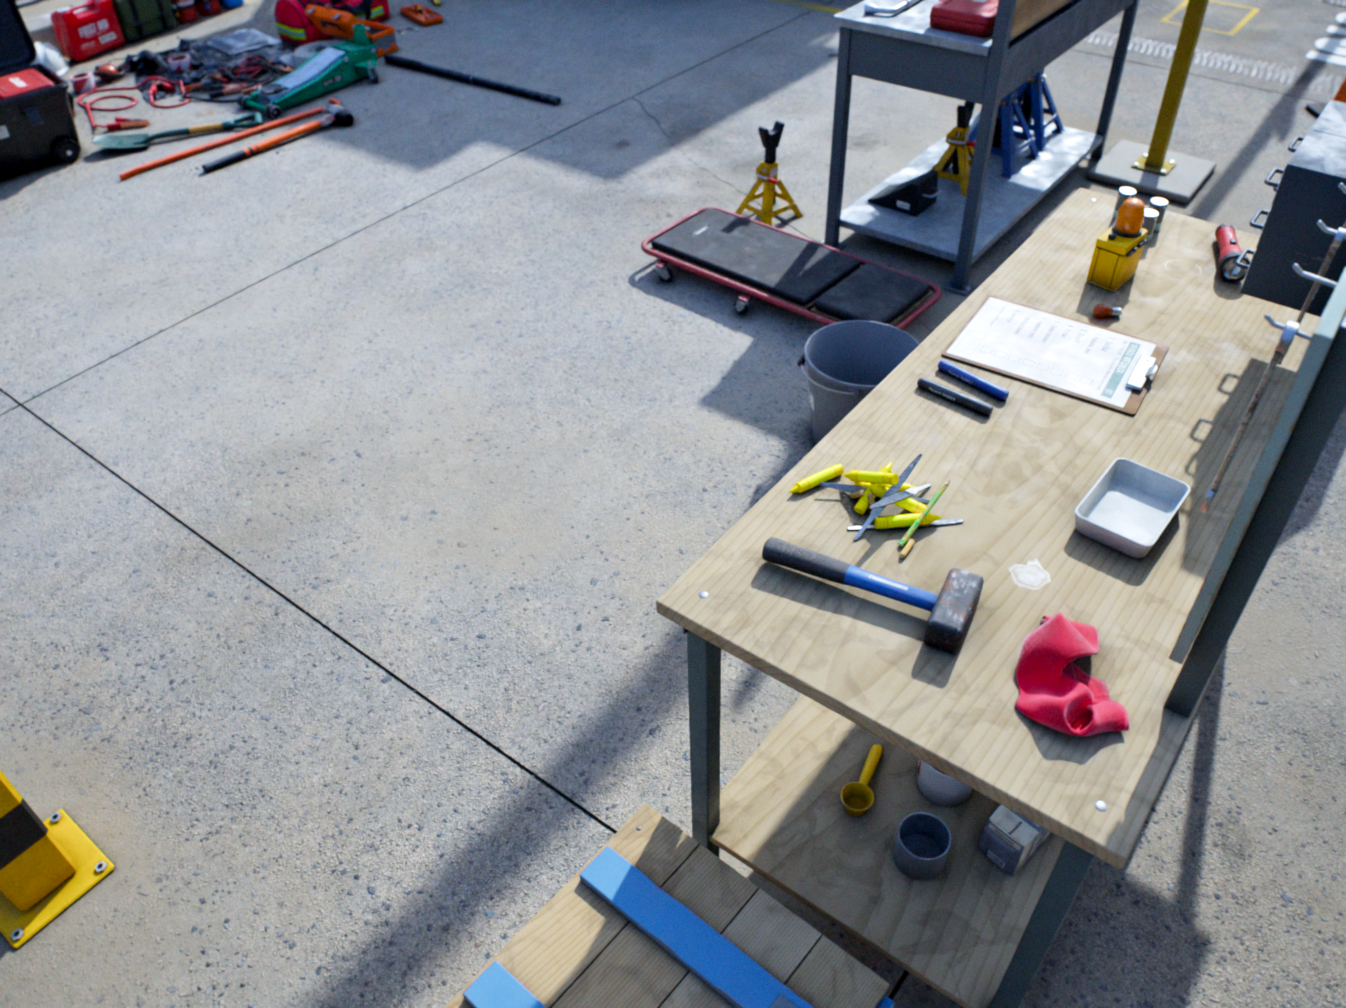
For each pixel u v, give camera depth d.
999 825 1.581
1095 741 1.147
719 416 2.939
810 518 1.438
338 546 2.579
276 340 3.315
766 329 3.276
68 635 2.375
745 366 3.123
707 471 2.758
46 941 1.814
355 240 3.822
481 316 3.385
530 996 1.311
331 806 2.019
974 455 1.531
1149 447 1.534
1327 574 2.408
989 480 1.487
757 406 2.970
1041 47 3.161
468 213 3.959
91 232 3.961
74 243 3.895
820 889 1.612
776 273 3.339
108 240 3.902
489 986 1.322
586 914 1.410
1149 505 1.432
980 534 1.404
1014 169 3.840
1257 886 1.832
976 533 1.405
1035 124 3.998
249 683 2.257
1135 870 1.866
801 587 1.339
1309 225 1.442
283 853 1.943
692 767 1.584
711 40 5.432
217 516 2.677
